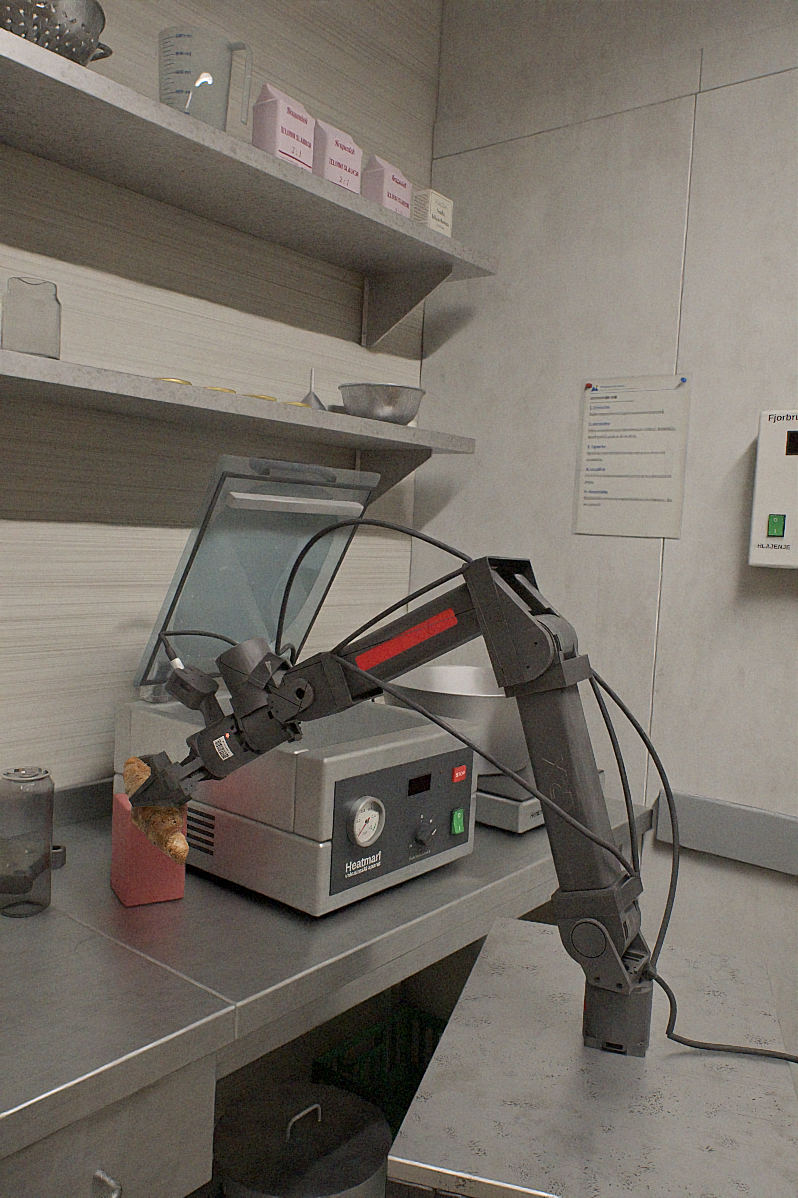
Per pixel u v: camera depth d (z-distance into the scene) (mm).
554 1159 703
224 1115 1544
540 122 1902
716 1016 929
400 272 1885
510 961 1025
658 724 1770
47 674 1458
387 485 1922
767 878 1650
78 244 1438
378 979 1204
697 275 1707
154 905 1200
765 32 1624
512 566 955
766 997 974
